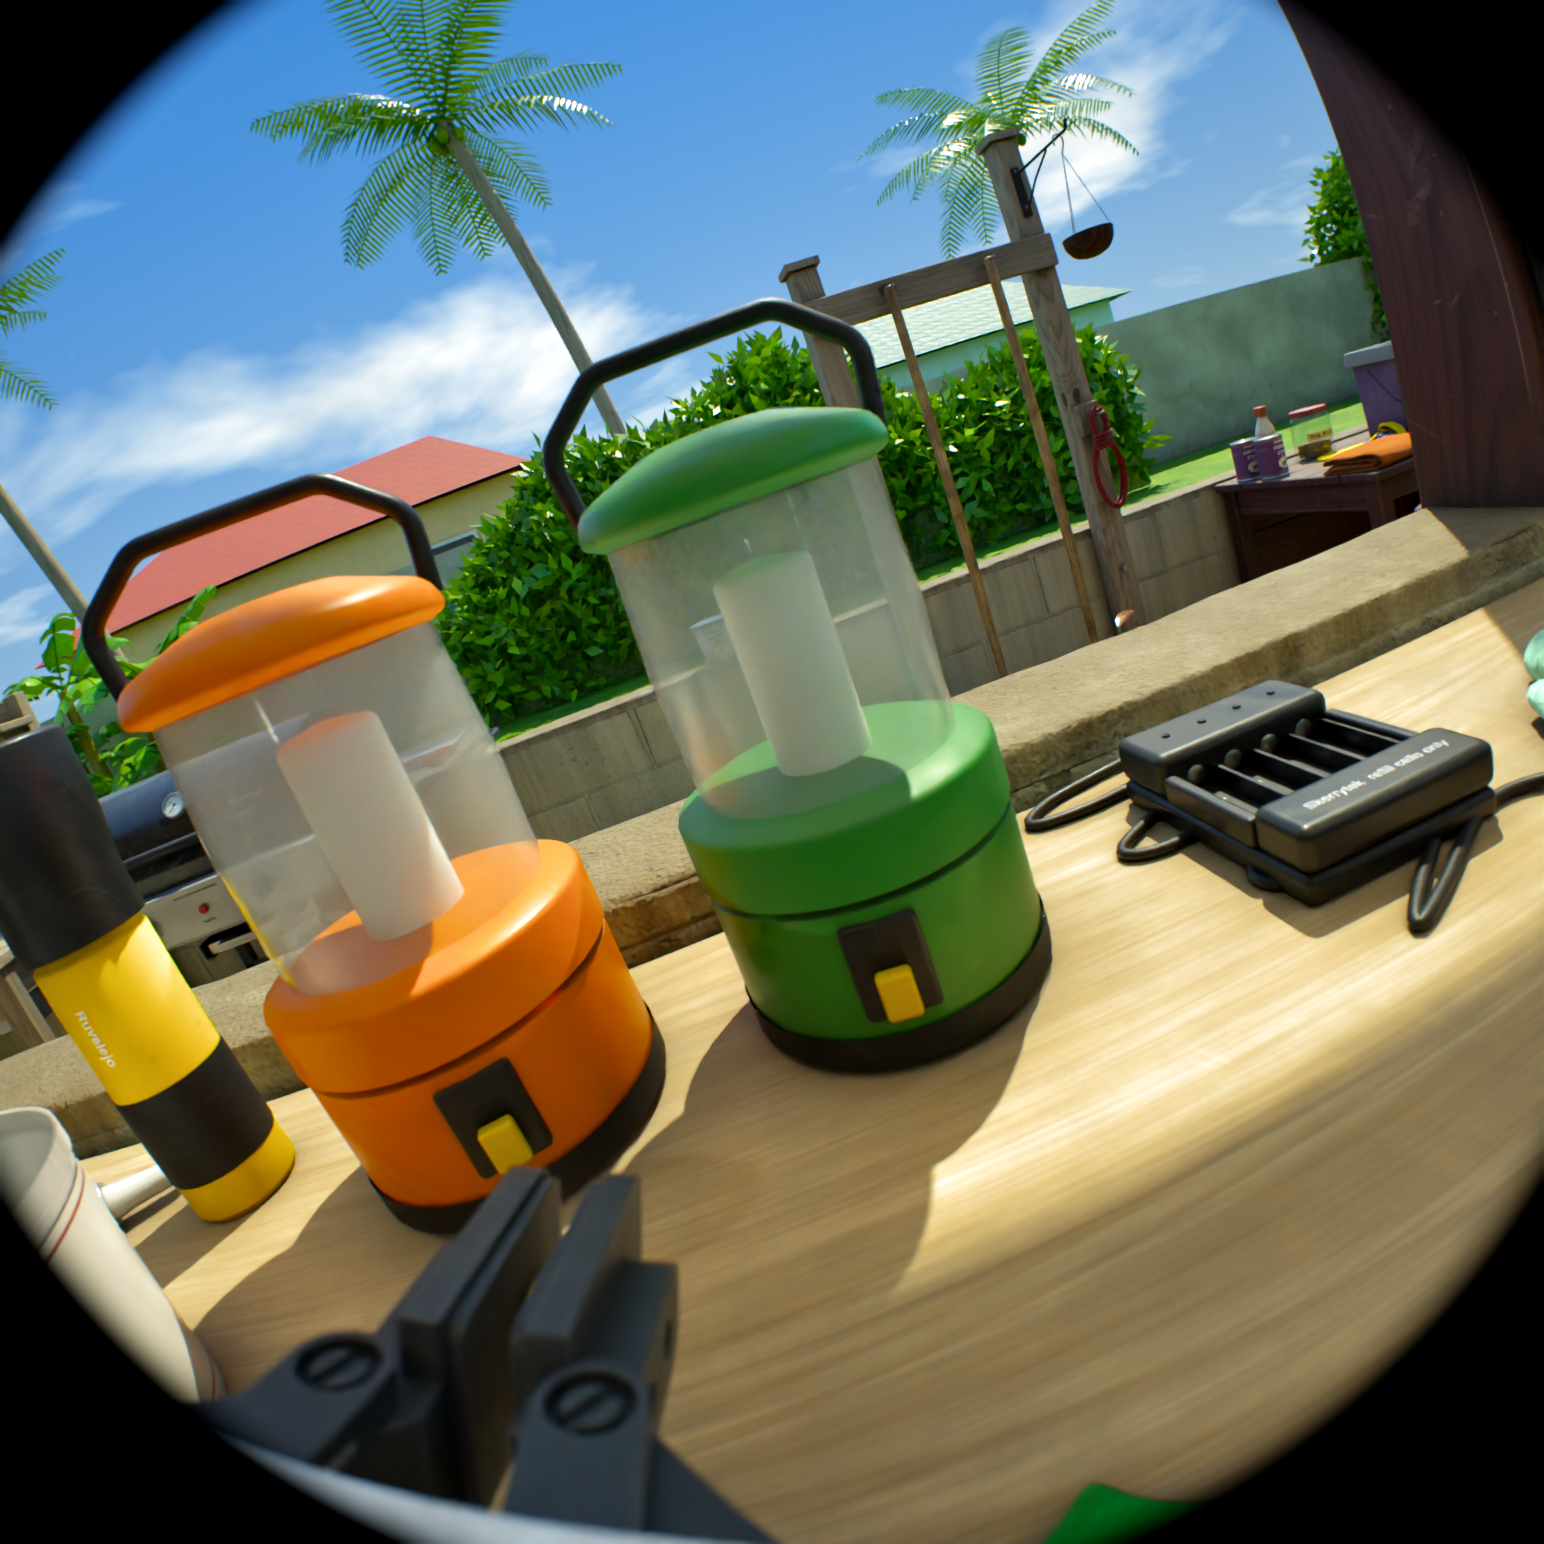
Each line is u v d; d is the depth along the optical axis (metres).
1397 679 0.360
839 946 0.230
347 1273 0.228
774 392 7.652
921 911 0.227
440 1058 0.214
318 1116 0.324
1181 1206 0.166
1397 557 0.441
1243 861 0.270
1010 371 7.999
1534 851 0.218
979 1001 0.237
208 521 0.221
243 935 1.605
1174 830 0.314
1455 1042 0.173
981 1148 0.203
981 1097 0.220
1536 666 0.292
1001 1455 0.129
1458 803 0.240
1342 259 10.120
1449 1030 0.177
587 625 7.662
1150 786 0.322
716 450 0.201
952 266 1.891
